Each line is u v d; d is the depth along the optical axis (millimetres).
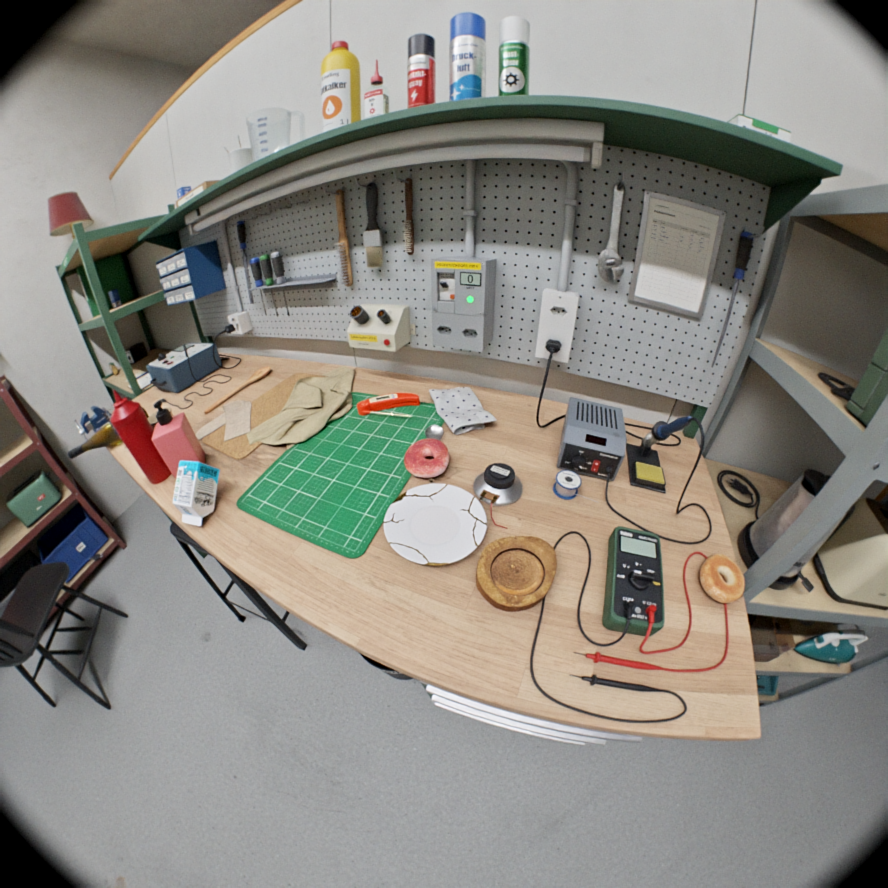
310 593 383
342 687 925
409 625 357
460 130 368
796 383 334
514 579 396
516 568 409
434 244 635
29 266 590
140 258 1080
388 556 440
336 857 423
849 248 276
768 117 228
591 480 566
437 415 733
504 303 669
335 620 355
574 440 544
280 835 445
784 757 470
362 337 761
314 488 542
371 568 423
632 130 294
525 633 347
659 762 629
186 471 442
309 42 365
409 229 612
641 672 287
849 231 249
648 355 608
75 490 932
